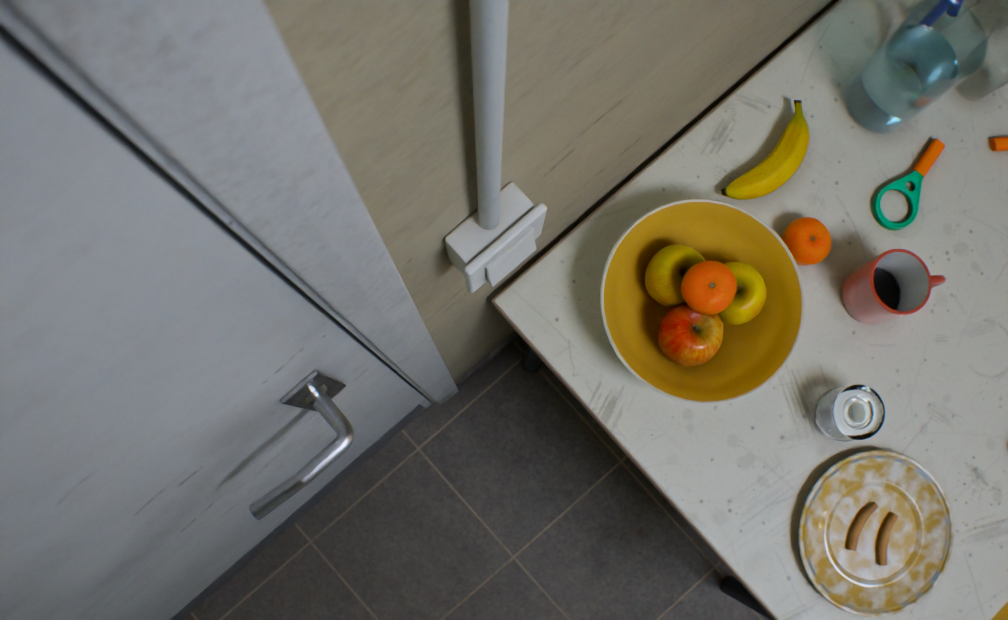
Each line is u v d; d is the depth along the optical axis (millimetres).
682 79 852
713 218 1043
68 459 460
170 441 585
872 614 1010
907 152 1118
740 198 1085
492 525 1770
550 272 1093
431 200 568
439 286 825
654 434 1063
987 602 1031
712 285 955
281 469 1052
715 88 1059
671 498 1053
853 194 1109
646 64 688
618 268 1032
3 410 350
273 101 281
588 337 1081
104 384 414
